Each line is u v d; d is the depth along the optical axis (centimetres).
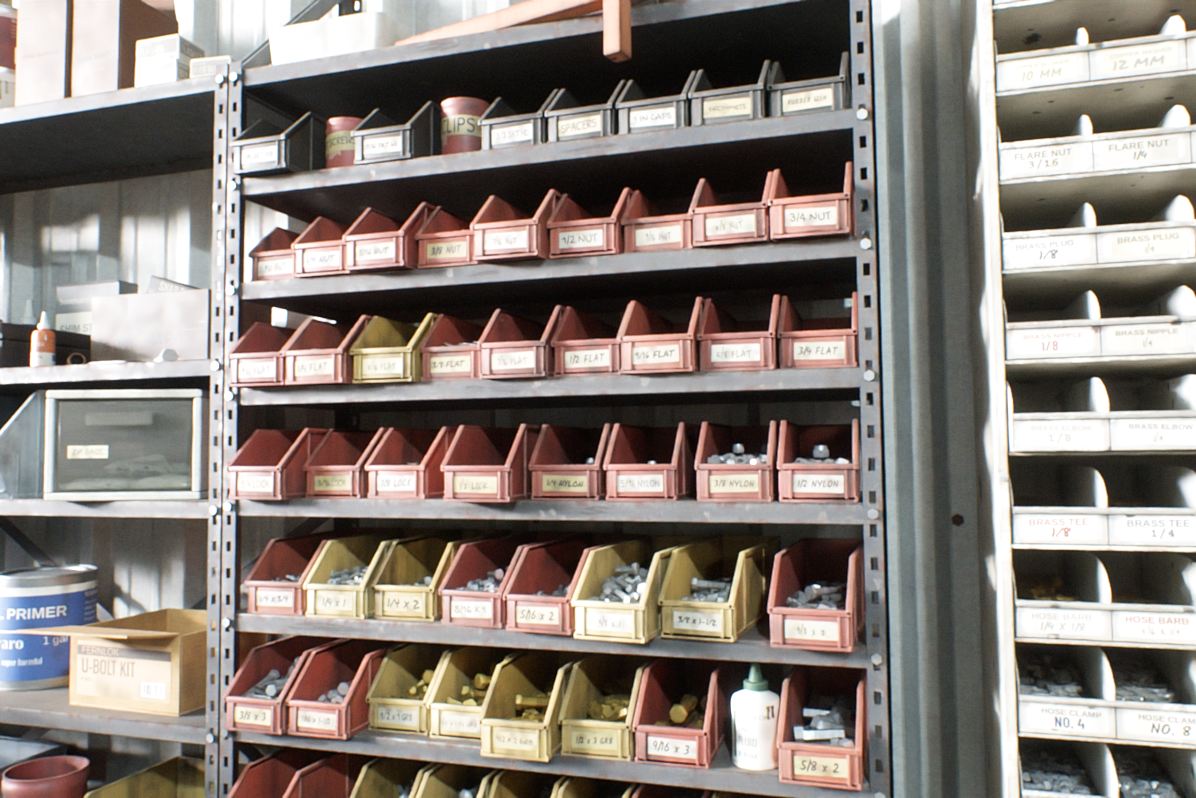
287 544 143.9
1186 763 109.8
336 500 130.6
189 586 181.4
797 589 126.4
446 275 127.2
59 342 163.1
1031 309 135.3
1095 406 107.3
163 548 186.3
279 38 142.3
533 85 146.1
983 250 115.3
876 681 107.3
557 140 124.8
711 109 118.3
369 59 132.8
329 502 130.9
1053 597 116.4
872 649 107.6
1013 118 116.1
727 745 121.7
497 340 127.8
